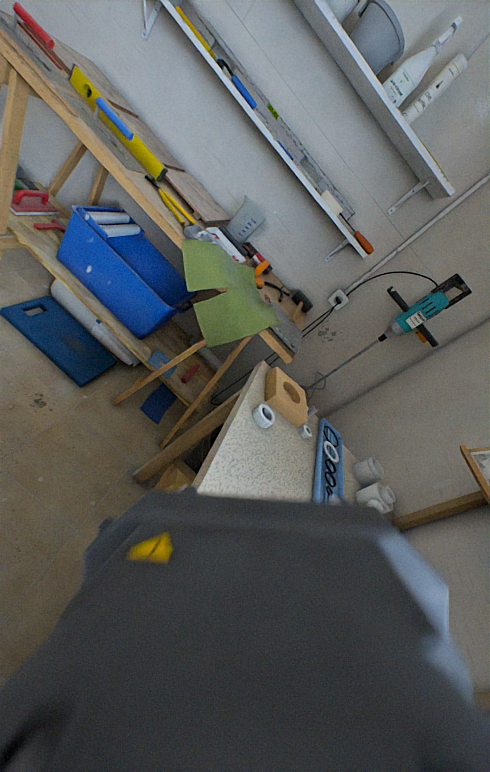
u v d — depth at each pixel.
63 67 1.047
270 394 0.785
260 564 0.081
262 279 1.315
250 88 1.195
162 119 1.356
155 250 1.452
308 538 0.096
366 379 1.632
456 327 1.408
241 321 1.008
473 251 1.268
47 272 1.584
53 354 1.301
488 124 1.102
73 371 1.322
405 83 1.015
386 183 1.245
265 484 0.603
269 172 1.335
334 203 1.164
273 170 1.327
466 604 0.670
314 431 0.887
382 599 0.069
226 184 1.400
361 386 1.657
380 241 1.338
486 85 1.064
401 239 1.314
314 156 1.268
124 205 1.567
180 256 1.606
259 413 0.698
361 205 1.299
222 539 0.093
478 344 1.279
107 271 1.255
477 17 1.002
